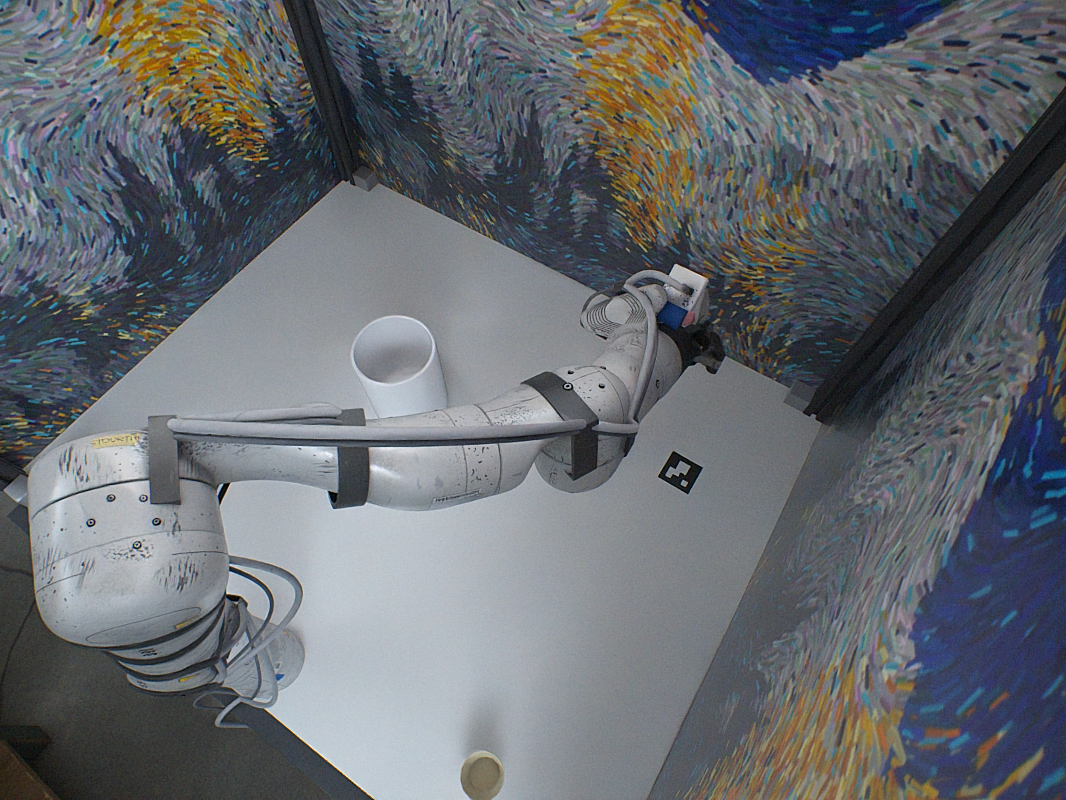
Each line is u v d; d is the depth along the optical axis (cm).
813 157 79.3
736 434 111.9
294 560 100.2
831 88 71.5
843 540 64.7
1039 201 61.8
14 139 82.4
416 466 39.8
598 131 95.6
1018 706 27.5
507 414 44.1
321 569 99.5
